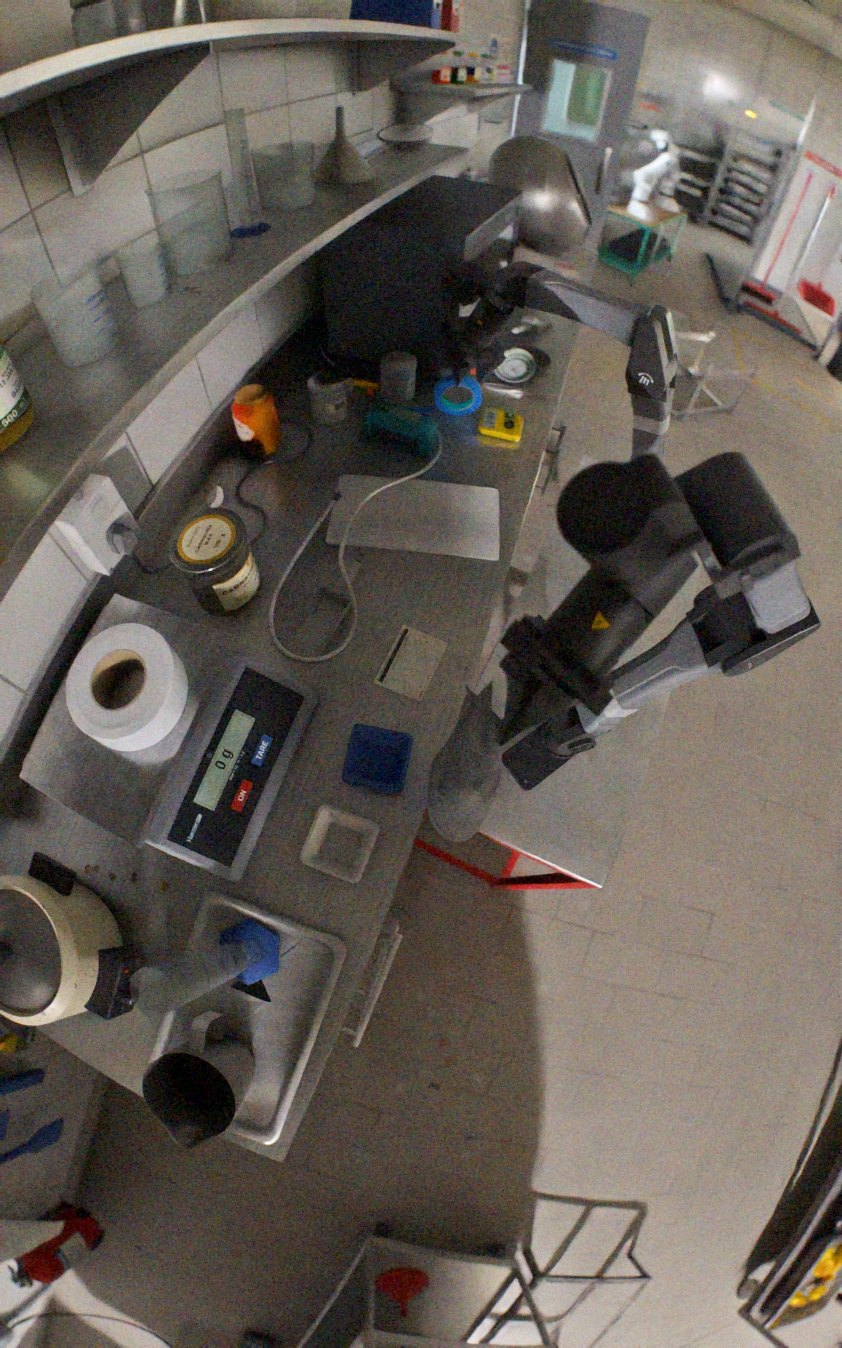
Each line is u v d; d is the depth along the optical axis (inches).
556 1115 48.85
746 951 55.64
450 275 26.66
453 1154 47.12
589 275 58.52
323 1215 43.13
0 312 14.47
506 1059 51.96
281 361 38.81
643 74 70.38
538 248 42.89
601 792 30.69
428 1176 45.86
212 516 28.52
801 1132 43.37
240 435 34.97
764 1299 23.93
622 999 54.32
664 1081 49.70
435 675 30.90
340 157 22.49
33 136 9.26
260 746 26.83
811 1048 48.99
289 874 26.74
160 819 24.32
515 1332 32.85
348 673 30.86
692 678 21.63
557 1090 50.17
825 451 92.74
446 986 55.44
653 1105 48.47
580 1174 45.15
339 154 22.32
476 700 18.66
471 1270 35.39
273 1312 34.71
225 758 26.02
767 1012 52.12
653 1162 44.94
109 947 22.71
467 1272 35.26
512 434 37.44
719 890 58.93
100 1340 25.35
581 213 37.62
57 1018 18.51
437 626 32.04
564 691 12.52
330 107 23.95
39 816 27.23
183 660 26.30
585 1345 29.76
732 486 10.57
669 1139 46.17
